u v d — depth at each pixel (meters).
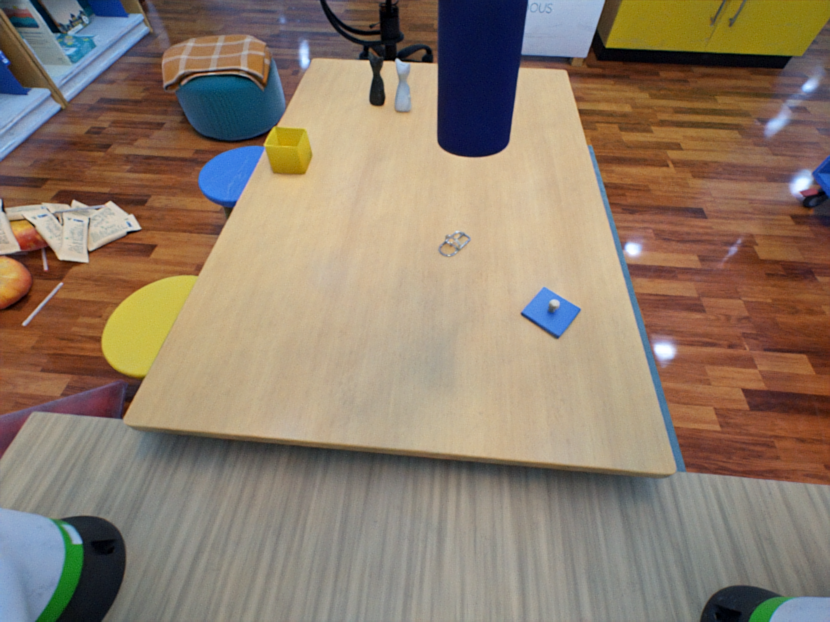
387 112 0.992
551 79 1.095
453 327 0.625
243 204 0.790
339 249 0.721
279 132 0.844
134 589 0.493
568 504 0.551
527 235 0.744
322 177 0.841
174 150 1.746
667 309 1.267
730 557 0.516
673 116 1.933
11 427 0.934
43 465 0.577
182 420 0.537
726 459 1.000
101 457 0.584
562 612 0.482
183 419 0.538
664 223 1.496
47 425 0.611
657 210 1.538
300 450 0.591
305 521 0.537
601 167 1.694
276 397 0.557
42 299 1.275
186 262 1.369
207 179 1.165
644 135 1.836
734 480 0.571
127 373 0.807
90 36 2.102
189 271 1.346
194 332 0.617
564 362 0.591
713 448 1.016
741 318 1.248
